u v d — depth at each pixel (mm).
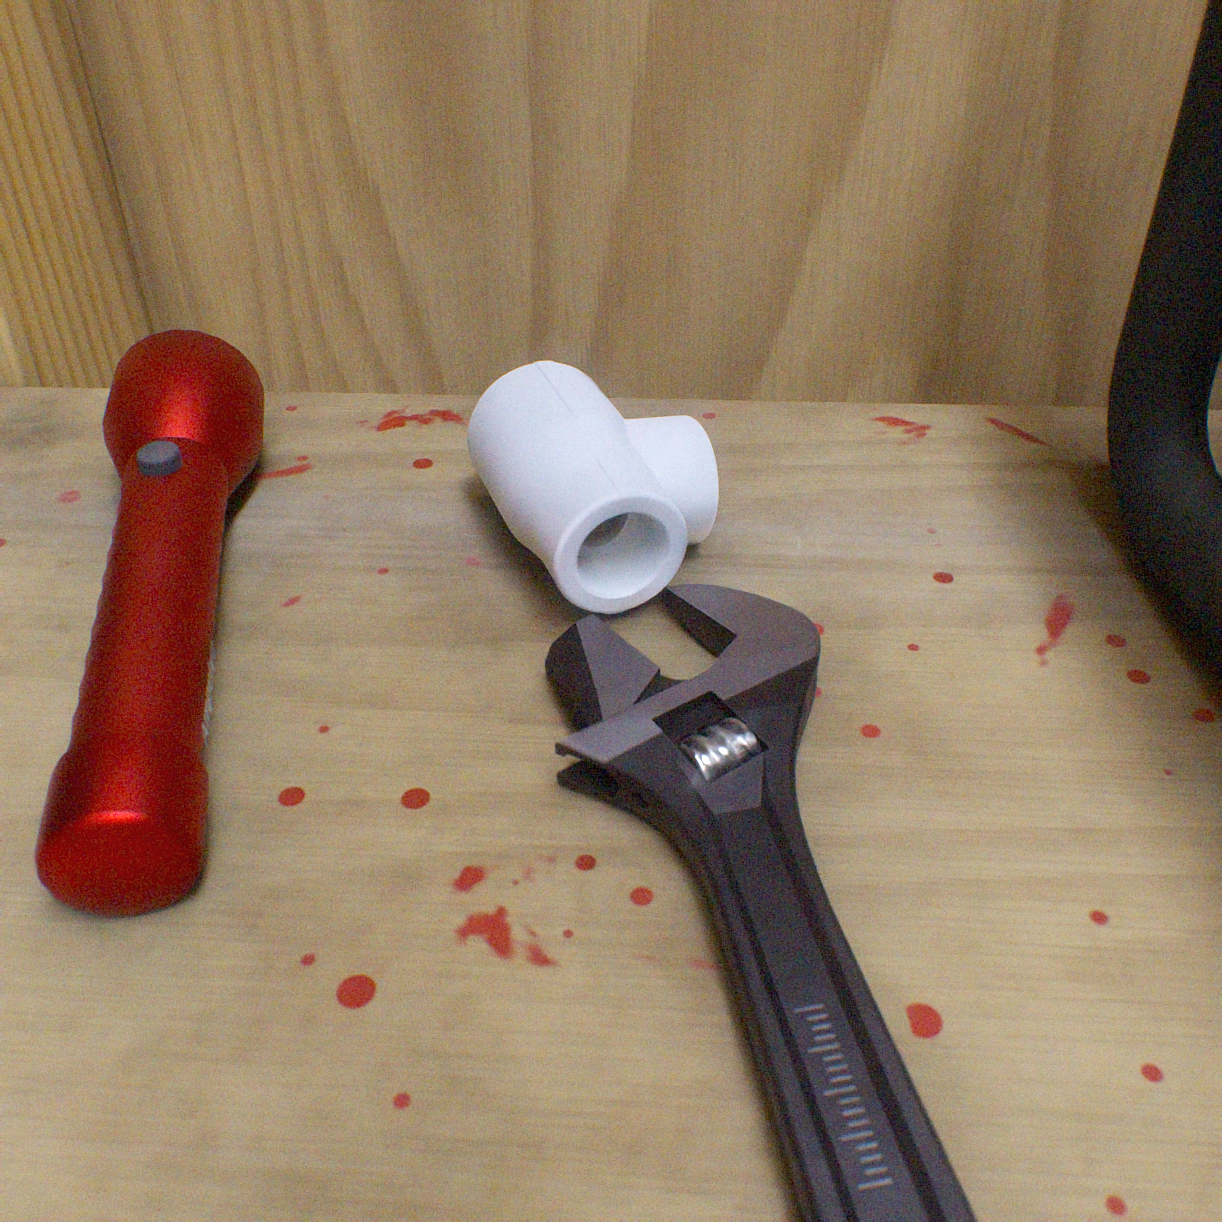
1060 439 312
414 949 188
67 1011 181
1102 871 199
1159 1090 168
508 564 271
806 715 224
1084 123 369
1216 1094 167
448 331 426
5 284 338
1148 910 192
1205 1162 159
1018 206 386
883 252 398
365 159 392
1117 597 258
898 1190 148
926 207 388
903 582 263
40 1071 173
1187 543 243
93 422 328
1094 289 400
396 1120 166
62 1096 170
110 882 186
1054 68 360
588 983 183
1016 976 183
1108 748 221
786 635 231
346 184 397
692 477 256
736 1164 160
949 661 242
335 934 191
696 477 256
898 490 294
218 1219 156
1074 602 257
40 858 182
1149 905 193
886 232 394
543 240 404
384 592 264
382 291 419
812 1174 148
